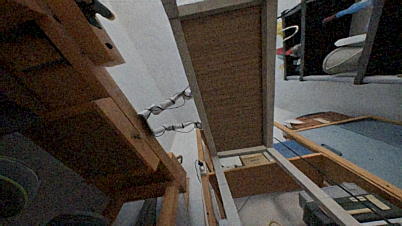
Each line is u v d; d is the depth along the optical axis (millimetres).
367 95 1095
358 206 517
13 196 182
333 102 1401
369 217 480
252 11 387
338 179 825
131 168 516
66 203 556
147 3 1817
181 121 2828
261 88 511
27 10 286
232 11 386
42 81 441
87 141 440
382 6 606
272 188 913
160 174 712
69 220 234
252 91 516
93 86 407
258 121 590
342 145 886
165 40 2049
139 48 2099
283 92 2158
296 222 778
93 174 527
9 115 257
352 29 1023
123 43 1737
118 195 656
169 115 2459
